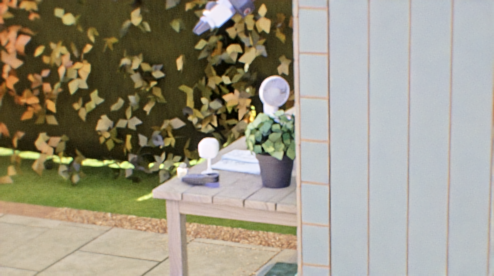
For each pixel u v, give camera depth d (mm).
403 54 3329
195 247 5998
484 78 3256
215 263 5783
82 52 6873
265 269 4488
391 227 3485
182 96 6764
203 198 3826
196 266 5752
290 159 3841
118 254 5934
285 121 3820
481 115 3288
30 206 6711
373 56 3365
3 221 6457
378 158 3442
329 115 3476
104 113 6961
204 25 3999
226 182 3952
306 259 3625
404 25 3305
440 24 3264
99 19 6772
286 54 6410
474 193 3357
